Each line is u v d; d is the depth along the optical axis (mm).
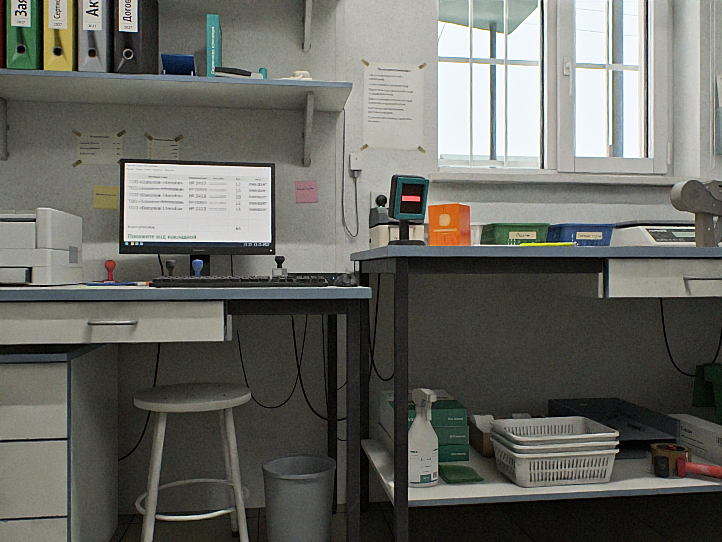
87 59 1787
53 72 1775
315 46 2164
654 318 2330
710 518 2039
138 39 1803
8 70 1759
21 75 1768
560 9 2417
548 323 2275
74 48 1806
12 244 1680
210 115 2116
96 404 1732
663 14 2474
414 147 2208
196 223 1912
